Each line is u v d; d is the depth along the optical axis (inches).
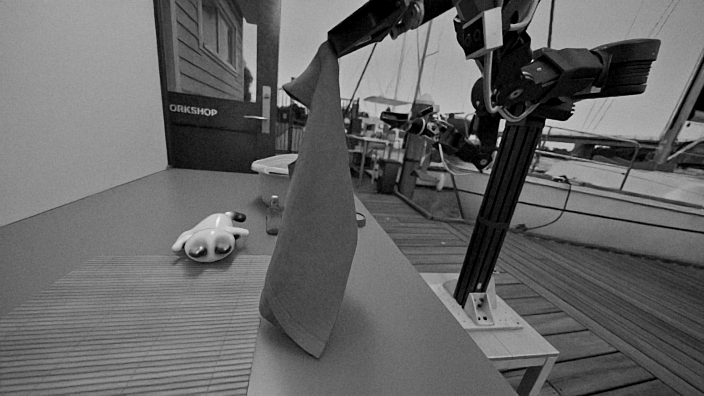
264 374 10.28
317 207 10.86
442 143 31.08
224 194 33.01
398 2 9.04
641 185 137.09
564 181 113.99
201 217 24.88
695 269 96.92
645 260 99.89
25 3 19.10
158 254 17.69
